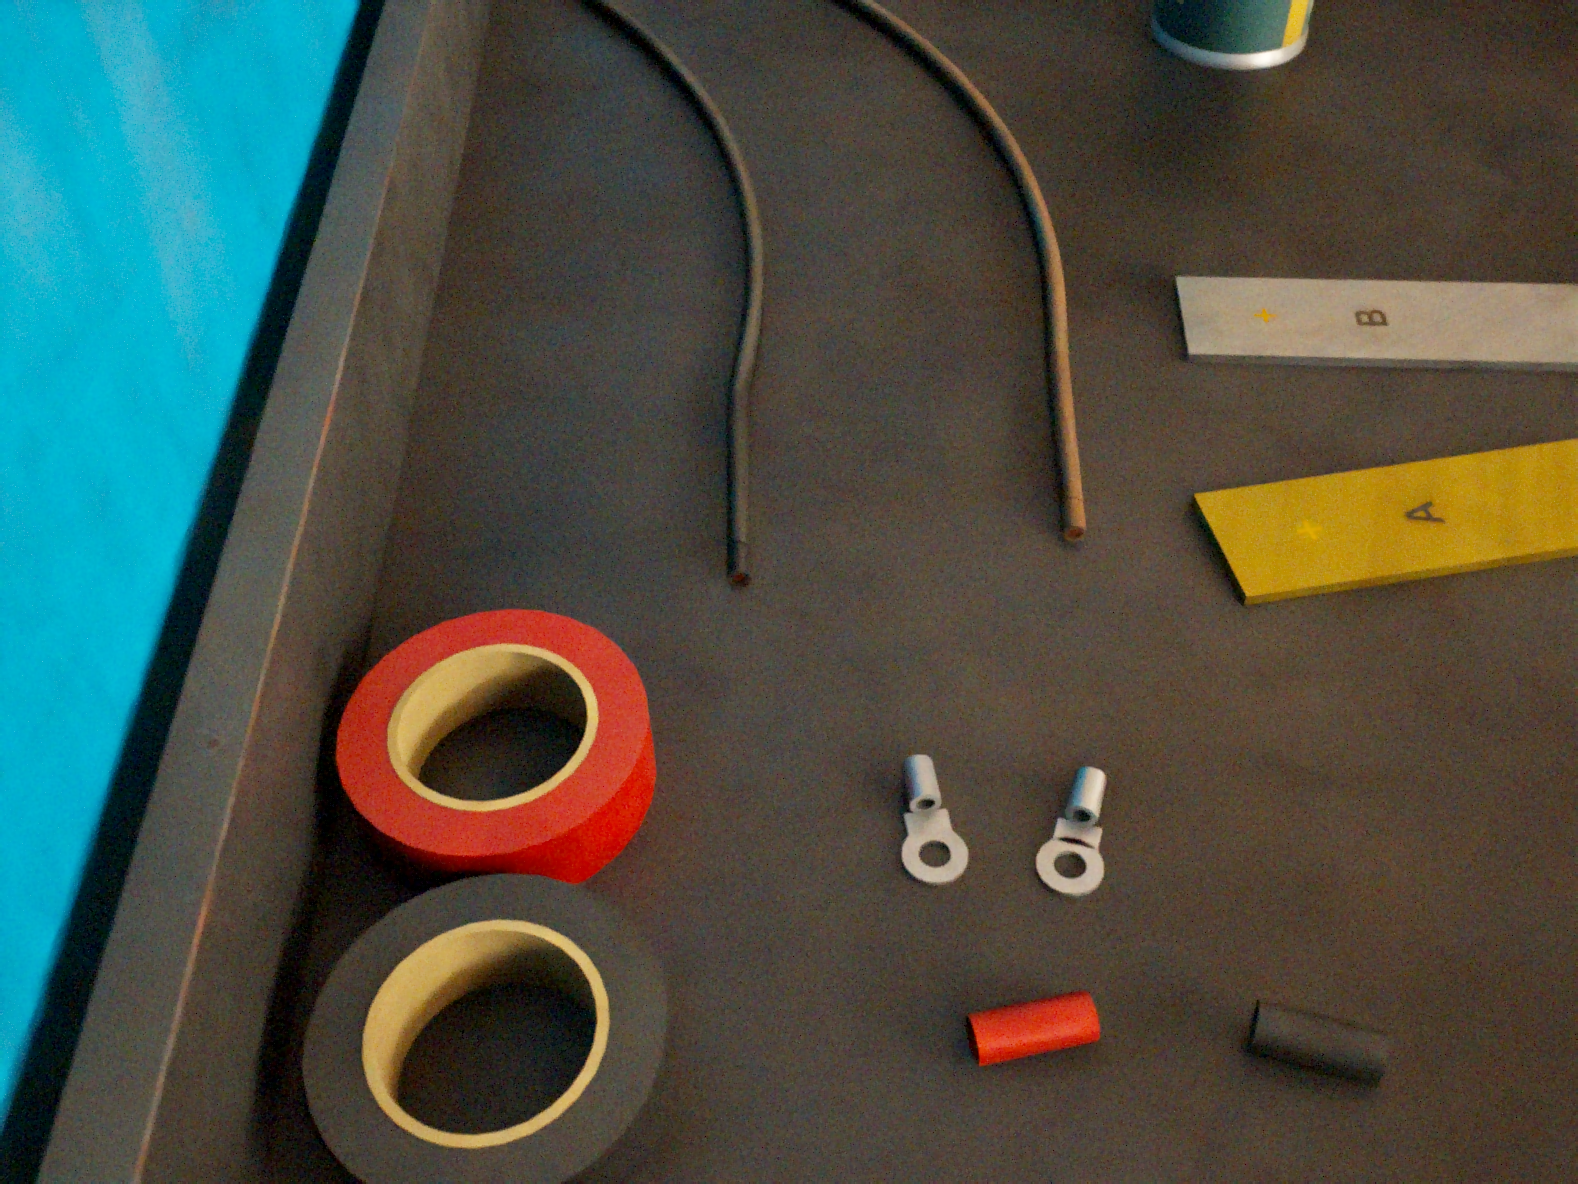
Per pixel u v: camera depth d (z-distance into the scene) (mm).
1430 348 407
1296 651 342
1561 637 343
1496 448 385
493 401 408
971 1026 281
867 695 337
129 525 284
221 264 338
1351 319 417
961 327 424
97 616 269
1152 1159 266
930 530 371
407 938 278
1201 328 416
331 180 428
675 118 502
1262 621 348
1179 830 311
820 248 450
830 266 444
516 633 327
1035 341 419
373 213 380
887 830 313
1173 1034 281
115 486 279
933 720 332
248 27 363
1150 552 364
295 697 297
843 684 339
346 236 373
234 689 278
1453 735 325
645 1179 266
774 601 356
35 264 252
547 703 334
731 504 372
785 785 321
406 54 433
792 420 399
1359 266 438
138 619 286
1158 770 321
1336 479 375
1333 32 528
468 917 280
